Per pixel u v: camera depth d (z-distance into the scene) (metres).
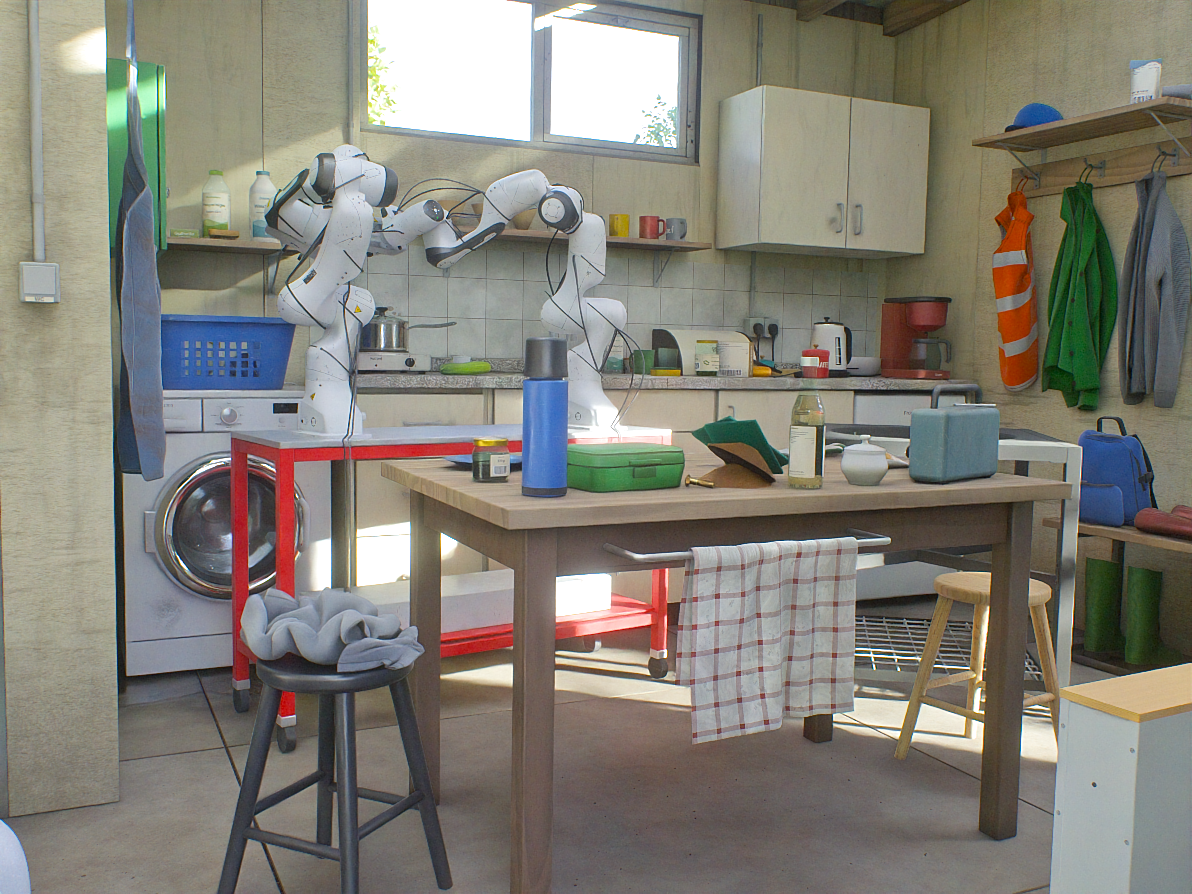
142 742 2.743
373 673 1.831
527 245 4.249
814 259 4.825
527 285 4.254
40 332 2.243
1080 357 3.850
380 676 1.838
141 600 3.231
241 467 2.920
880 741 2.848
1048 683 2.648
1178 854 1.594
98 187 2.267
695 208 4.551
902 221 4.590
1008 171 4.336
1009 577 2.225
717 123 4.562
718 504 1.853
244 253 3.793
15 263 2.214
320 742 2.063
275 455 2.647
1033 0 4.208
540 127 4.279
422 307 4.084
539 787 1.809
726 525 1.940
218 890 1.889
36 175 2.190
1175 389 3.625
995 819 2.272
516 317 4.245
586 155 4.323
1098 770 1.584
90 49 2.240
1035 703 2.601
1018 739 2.270
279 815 2.330
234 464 2.910
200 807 2.364
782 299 4.761
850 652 1.915
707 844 2.229
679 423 3.880
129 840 2.201
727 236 4.516
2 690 2.268
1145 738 1.534
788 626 1.879
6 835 1.421
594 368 3.282
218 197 3.624
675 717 3.006
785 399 4.063
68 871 2.067
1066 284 3.907
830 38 4.765
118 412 3.364
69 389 2.275
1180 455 3.688
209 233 3.556
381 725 2.900
